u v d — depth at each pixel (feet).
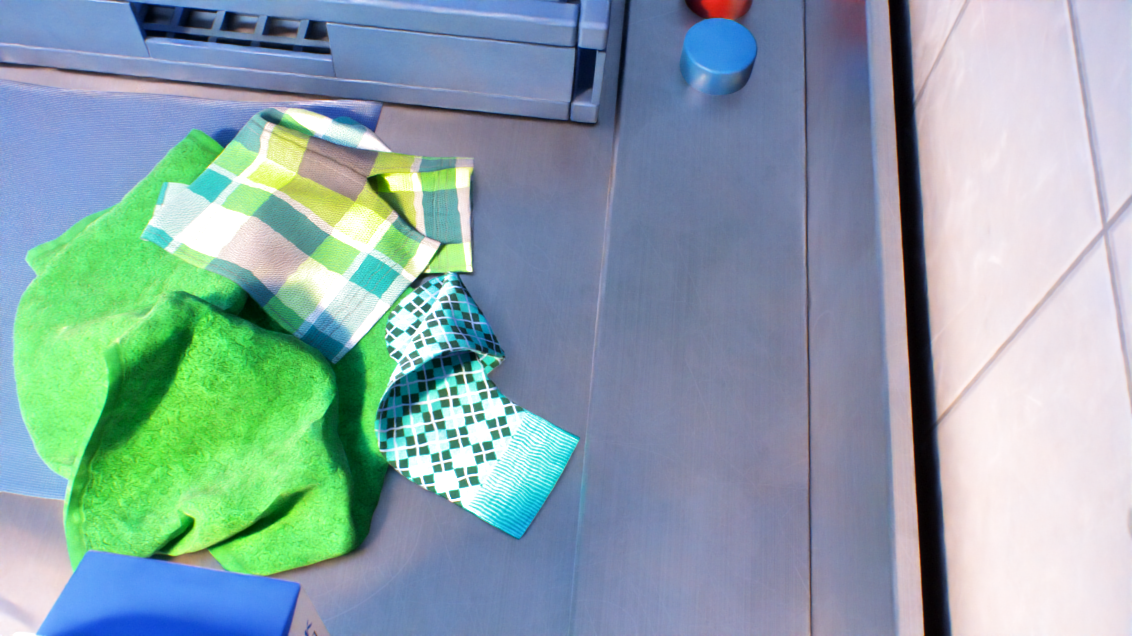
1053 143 1.485
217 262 2.296
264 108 2.653
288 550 2.115
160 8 2.794
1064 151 1.449
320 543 2.122
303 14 2.441
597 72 2.510
